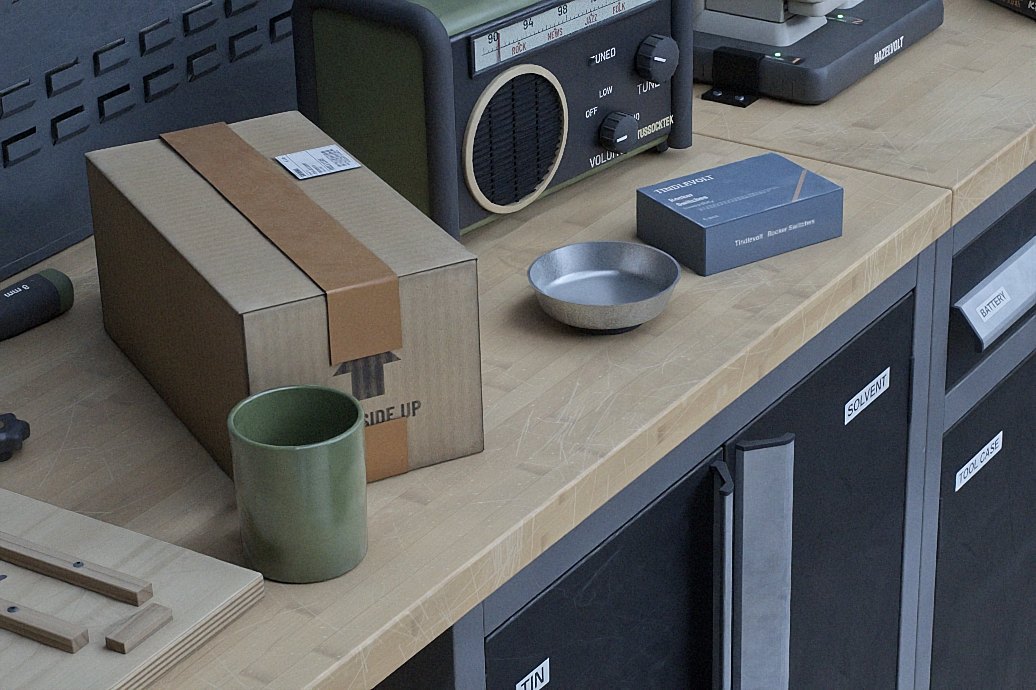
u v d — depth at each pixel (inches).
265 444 58.47
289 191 67.03
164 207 66.47
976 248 84.10
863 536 81.80
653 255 73.10
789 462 73.02
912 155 82.49
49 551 59.61
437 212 74.62
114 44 82.00
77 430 67.27
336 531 59.66
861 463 80.28
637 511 68.35
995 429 89.47
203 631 57.67
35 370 70.48
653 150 83.50
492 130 75.35
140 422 67.57
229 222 65.48
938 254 81.40
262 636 58.13
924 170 81.35
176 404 67.43
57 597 58.53
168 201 66.82
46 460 65.85
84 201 77.85
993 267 85.75
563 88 77.39
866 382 79.13
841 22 90.06
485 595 61.72
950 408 85.39
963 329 84.80
